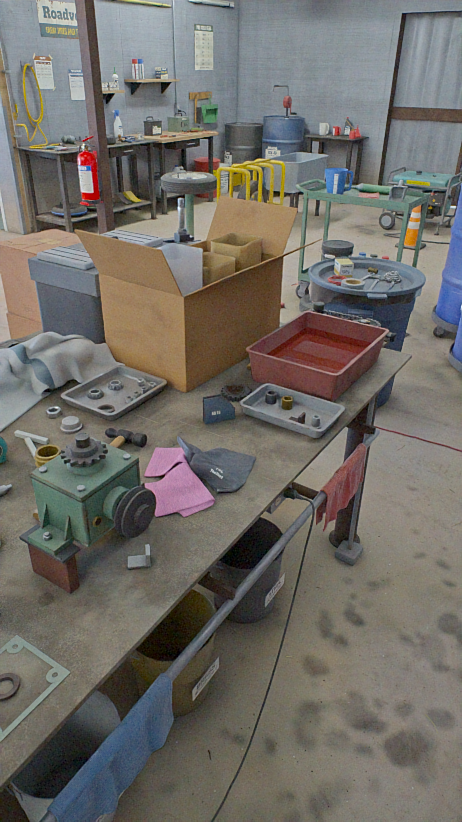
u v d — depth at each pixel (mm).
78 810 961
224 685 1837
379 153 8117
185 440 1560
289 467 1463
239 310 1878
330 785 1596
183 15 7516
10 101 5902
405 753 1672
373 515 2538
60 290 1988
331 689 1833
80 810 964
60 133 6481
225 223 2124
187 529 1263
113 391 1778
